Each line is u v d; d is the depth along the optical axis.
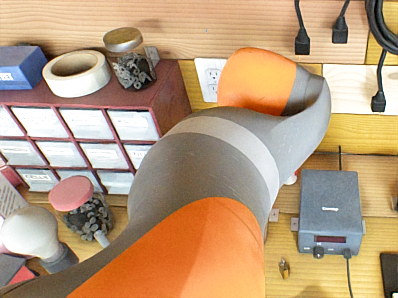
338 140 0.866
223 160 0.298
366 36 0.674
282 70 0.484
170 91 0.693
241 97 0.462
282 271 0.636
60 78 0.617
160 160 0.292
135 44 0.597
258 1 0.637
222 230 0.220
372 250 0.705
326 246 0.672
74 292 0.170
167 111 0.682
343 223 0.654
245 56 0.479
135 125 0.646
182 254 0.189
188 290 0.172
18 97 0.634
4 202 0.623
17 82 0.640
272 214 0.761
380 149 0.880
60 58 0.664
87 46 0.717
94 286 0.171
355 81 0.746
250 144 0.338
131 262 0.183
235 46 0.701
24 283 0.199
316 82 0.496
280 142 0.381
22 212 0.441
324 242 0.662
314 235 0.646
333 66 0.723
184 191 0.243
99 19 0.675
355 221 0.657
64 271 0.195
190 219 0.216
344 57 0.707
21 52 0.653
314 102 0.459
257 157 0.335
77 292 0.170
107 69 0.666
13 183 0.810
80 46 0.718
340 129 0.841
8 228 0.429
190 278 0.177
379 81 0.681
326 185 0.719
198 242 0.200
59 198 0.640
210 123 0.340
